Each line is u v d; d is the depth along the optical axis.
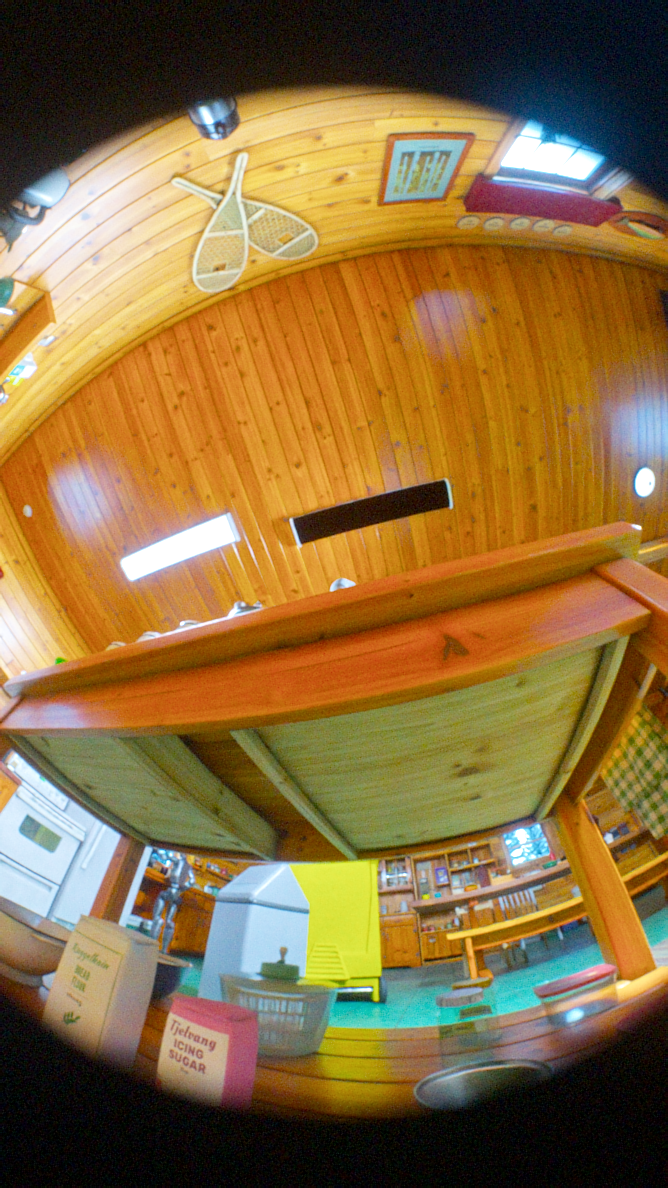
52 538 2.239
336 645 0.449
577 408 1.672
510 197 0.581
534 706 0.400
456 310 1.420
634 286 0.993
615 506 2.031
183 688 0.456
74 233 0.393
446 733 0.423
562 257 1.035
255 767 0.677
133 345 1.463
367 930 1.353
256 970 0.662
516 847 3.784
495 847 3.875
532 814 0.651
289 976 0.316
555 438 1.818
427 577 0.435
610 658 0.326
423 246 1.168
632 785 0.406
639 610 0.292
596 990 0.183
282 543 2.316
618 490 1.956
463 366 1.629
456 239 1.074
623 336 1.274
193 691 0.441
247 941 0.752
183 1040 0.082
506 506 2.121
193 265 0.927
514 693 0.383
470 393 1.724
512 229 0.902
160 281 0.973
